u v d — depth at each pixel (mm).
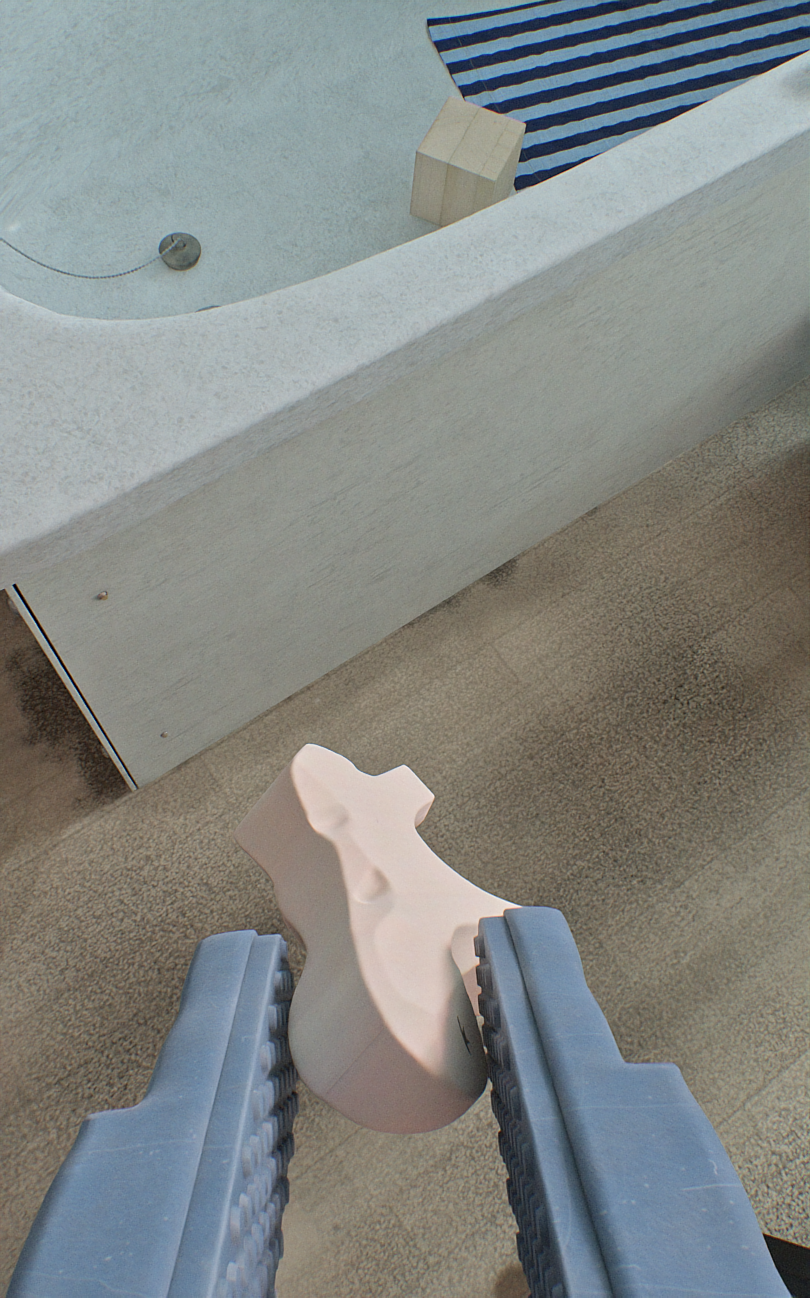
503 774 1165
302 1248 980
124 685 896
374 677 1198
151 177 1252
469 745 1175
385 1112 121
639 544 1286
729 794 1174
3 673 1170
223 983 129
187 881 1098
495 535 1161
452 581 1201
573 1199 89
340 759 179
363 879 148
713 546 1293
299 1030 128
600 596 1256
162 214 1233
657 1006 1083
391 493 907
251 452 686
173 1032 120
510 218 733
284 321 687
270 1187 112
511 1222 1000
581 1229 86
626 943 1105
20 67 1099
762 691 1224
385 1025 120
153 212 1233
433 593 1195
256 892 1099
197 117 1273
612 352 948
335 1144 1015
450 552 1118
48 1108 1010
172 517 723
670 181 756
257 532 816
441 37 1369
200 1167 97
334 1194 999
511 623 1235
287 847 156
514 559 1267
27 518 621
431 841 1132
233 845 1116
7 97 1110
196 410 657
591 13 1408
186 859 1107
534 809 1153
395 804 177
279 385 668
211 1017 121
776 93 797
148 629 838
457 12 1382
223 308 692
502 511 1112
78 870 1095
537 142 1315
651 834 1151
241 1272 93
